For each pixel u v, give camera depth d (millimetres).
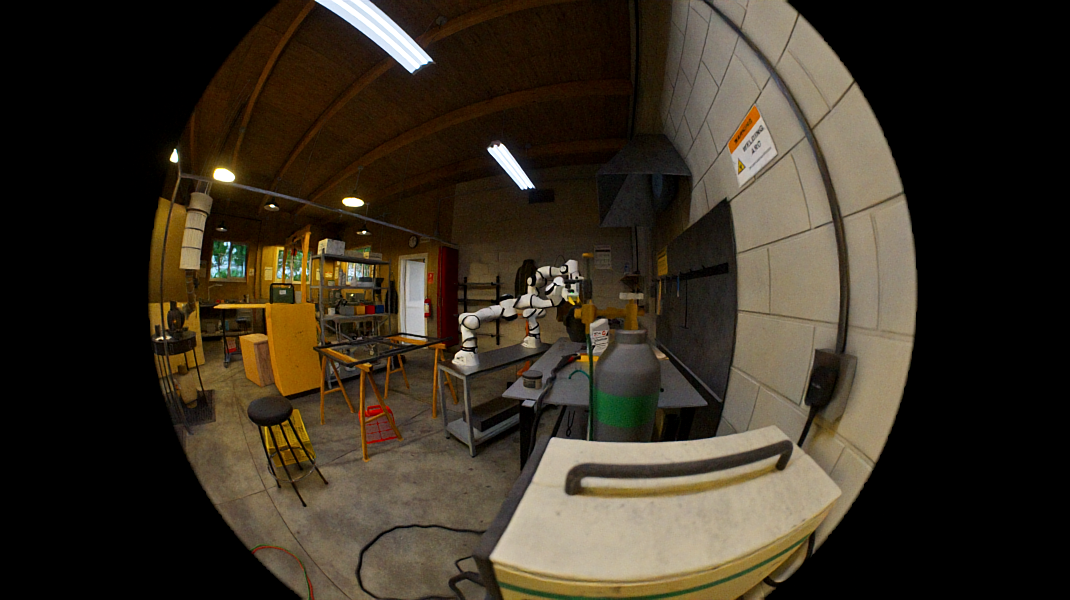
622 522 166
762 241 457
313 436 1137
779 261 383
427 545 597
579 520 180
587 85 1860
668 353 1446
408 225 4991
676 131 1000
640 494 208
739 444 239
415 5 700
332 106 1494
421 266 5656
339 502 649
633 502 196
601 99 2151
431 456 1399
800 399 242
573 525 173
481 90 2040
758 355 466
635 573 88
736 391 555
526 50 1471
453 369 1550
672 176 1198
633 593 75
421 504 893
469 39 1265
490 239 4329
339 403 1828
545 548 141
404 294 5161
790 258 335
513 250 4191
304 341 1819
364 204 4631
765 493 111
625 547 127
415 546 566
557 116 2568
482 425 1640
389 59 1173
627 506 191
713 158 673
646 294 2344
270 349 1495
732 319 636
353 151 2719
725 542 78
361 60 1113
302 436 1062
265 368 1538
